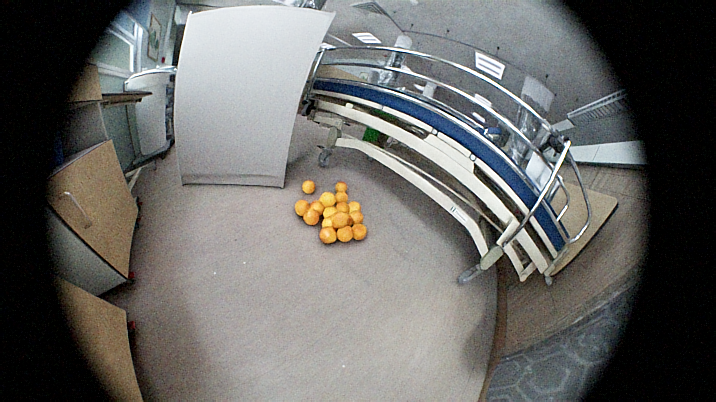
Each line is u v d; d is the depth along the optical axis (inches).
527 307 12.47
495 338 15.71
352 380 11.42
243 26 7.12
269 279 19.94
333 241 27.59
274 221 28.37
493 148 14.98
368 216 38.37
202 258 16.69
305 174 44.21
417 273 29.13
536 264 12.28
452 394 7.56
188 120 15.58
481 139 16.02
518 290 19.69
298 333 15.43
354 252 29.02
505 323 16.37
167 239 14.10
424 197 59.14
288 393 7.76
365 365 13.64
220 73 12.83
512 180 15.14
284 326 15.52
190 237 17.65
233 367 7.64
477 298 26.56
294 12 8.41
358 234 29.61
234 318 13.19
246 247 22.15
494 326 19.25
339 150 68.27
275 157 30.46
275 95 21.45
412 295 24.77
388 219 39.99
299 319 17.06
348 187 45.66
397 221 40.59
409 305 23.01
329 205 31.37
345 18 48.88
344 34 80.38
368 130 72.51
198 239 18.41
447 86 15.82
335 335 16.67
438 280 28.93
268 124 25.12
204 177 26.73
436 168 51.01
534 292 12.85
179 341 5.39
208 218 22.35
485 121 147.99
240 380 6.61
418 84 186.28
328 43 110.78
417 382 11.10
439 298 25.22
